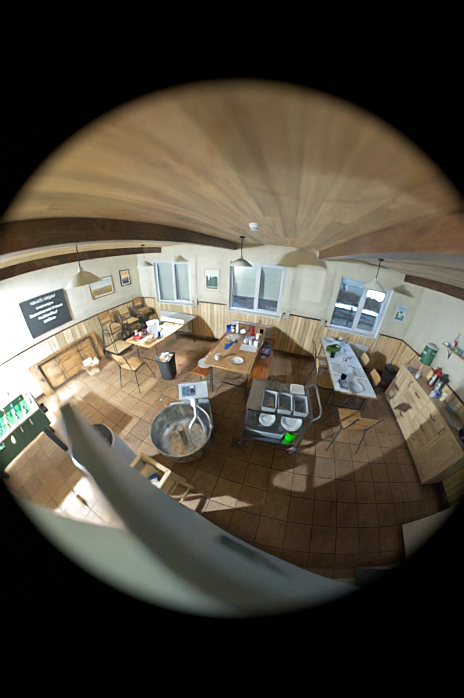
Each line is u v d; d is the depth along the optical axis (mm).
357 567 631
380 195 344
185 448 1800
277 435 1917
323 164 290
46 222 408
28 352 1820
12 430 777
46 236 440
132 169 313
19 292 1470
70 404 234
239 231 1726
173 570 77
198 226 1434
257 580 86
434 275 1241
